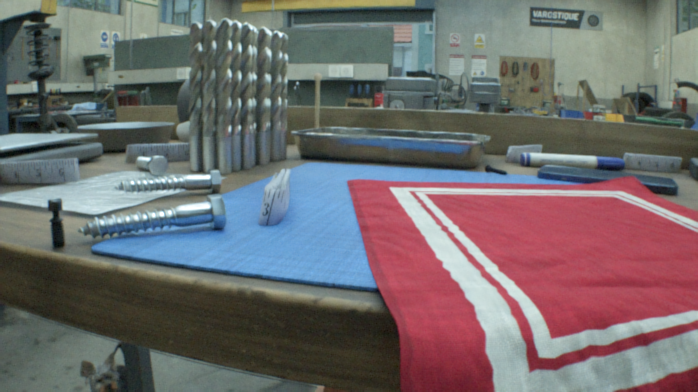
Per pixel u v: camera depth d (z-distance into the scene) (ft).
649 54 28.962
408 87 5.317
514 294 0.633
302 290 0.671
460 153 1.851
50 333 6.373
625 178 1.511
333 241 0.878
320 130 2.371
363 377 0.646
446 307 0.606
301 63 12.278
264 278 0.710
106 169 1.707
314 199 1.229
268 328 0.670
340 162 1.974
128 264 0.742
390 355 0.630
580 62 31.023
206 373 5.789
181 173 1.636
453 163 1.872
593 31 30.395
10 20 7.521
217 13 34.990
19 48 18.789
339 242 0.873
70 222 0.972
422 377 0.527
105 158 2.015
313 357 0.660
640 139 2.200
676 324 0.535
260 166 1.824
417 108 5.300
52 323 6.685
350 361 0.646
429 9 32.487
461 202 1.210
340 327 0.641
